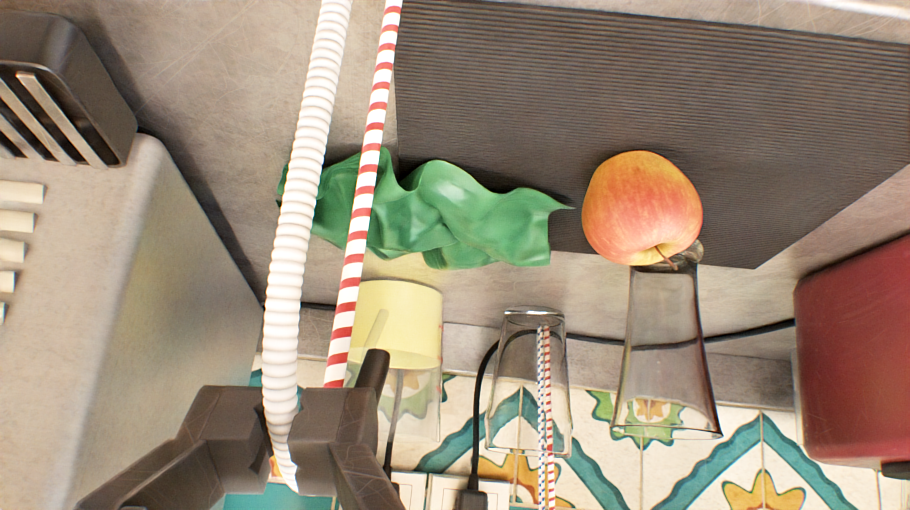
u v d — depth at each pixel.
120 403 0.374
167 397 0.454
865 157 0.366
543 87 0.333
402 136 0.391
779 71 0.304
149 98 0.384
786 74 0.306
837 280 0.502
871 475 0.806
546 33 0.295
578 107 0.346
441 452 0.774
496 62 0.317
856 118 0.332
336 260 0.628
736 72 0.308
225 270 0.558
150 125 0.414
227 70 0.350
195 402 0.144
